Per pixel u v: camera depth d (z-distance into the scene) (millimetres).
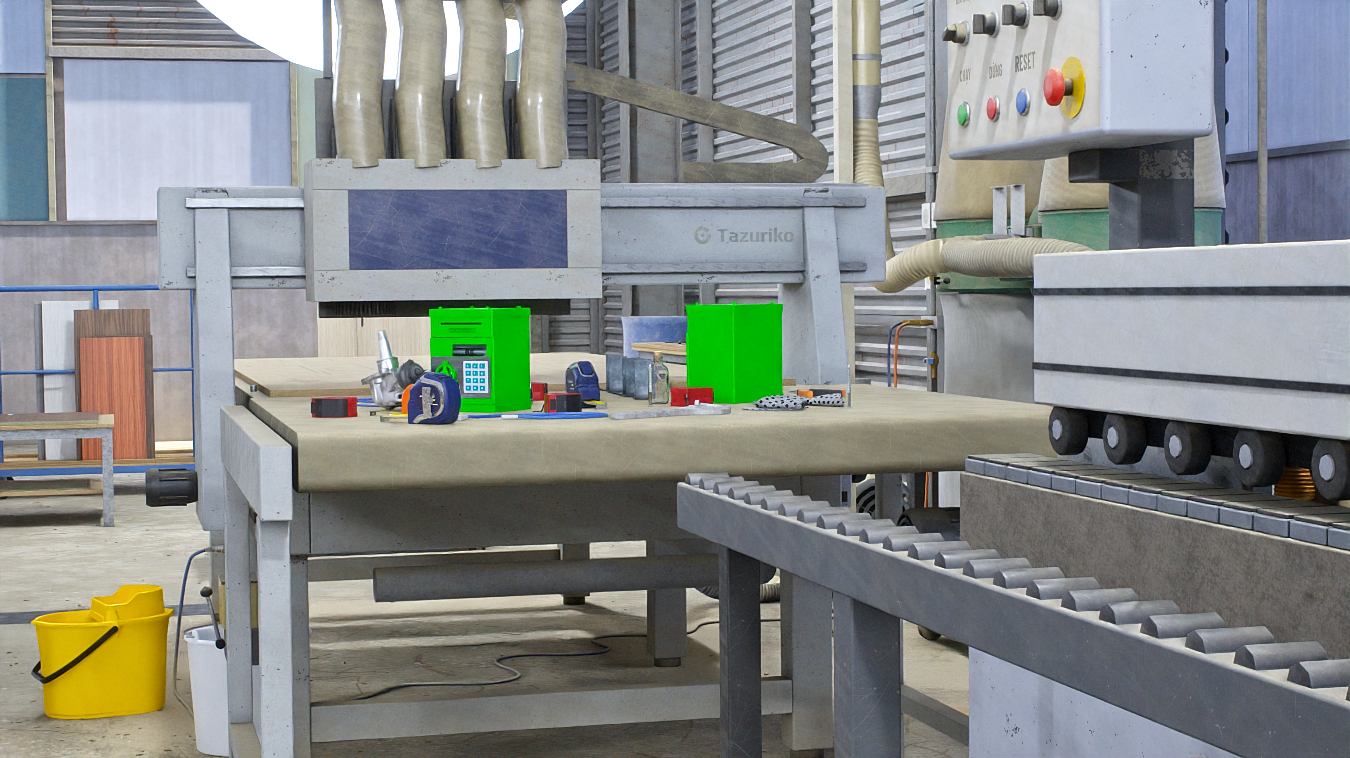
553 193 5182
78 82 16739
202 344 5088
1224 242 6973
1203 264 2032
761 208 5501
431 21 5071
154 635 5957
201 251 5133
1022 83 2447
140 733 5675
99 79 16776
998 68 2512
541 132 5088
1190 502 2073
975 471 2587
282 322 17150
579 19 15109
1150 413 2142
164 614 5980
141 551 9708
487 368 4043
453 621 7545
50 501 12120
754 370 4301
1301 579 1875
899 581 1745
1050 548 2377
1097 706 2236
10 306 16646
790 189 5518
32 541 10154
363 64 5006
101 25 16794
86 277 16775
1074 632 1428
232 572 4650
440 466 3584
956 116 2639
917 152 9203
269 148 17108
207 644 5353
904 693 4913
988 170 6632
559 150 5106
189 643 5423
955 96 2641
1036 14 2346
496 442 3605
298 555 4921
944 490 6816
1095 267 2254
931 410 3955
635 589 5222
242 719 4666
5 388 16658
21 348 16676
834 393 4470
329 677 6474
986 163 6639
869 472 3778
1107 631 1381
